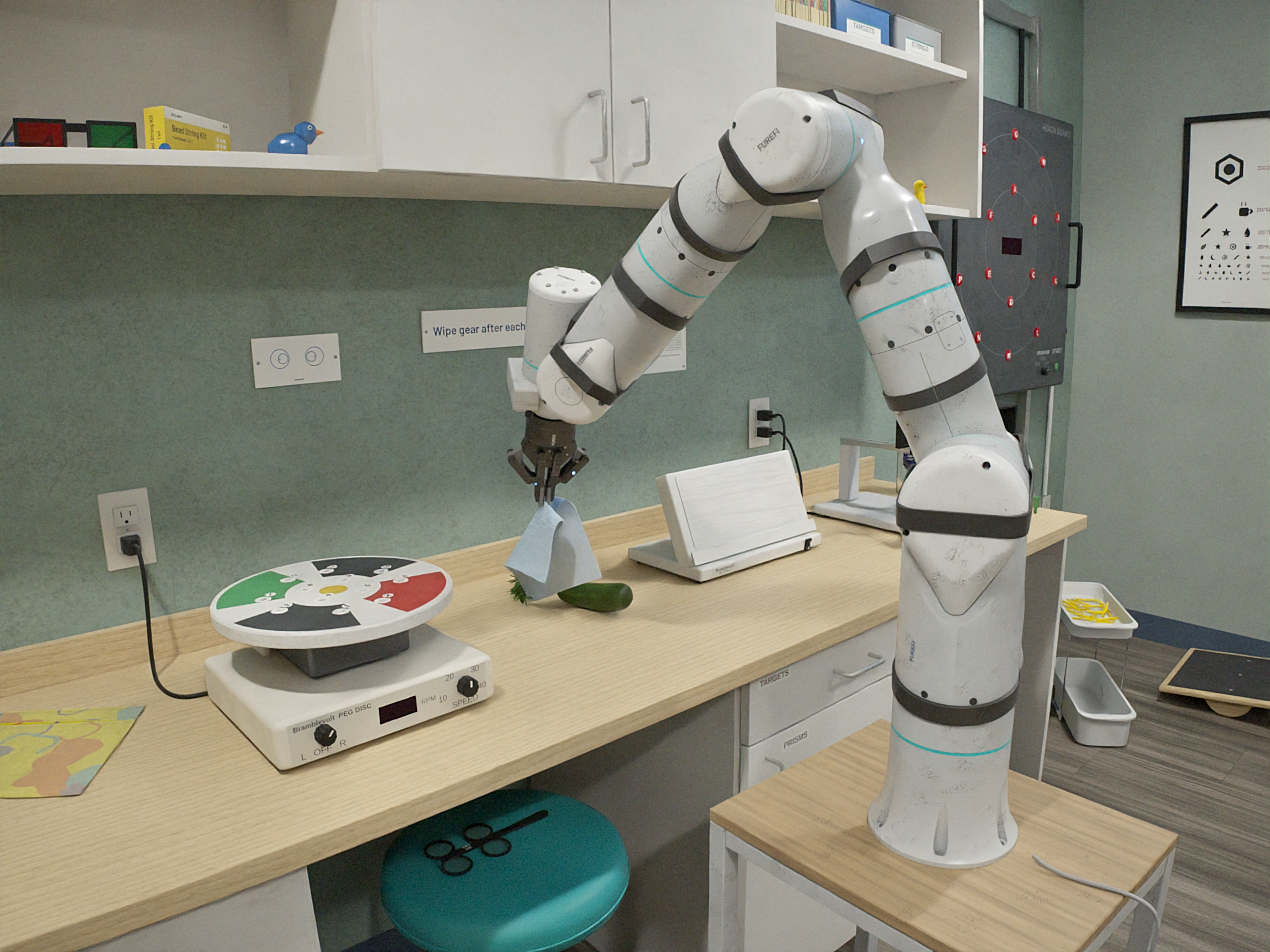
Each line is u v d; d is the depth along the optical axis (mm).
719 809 991
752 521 1692
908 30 1885
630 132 1345
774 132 833
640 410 1843
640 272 983
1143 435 3018
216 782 937
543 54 1226
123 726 1051
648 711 1120
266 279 1317
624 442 1827
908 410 899
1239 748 2313
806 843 921
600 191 1437
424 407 1523
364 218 1403
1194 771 2220
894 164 2176
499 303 1590
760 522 1704
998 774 873
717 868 998
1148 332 2952
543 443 1305
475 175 1204
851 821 957
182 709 1111
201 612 1303
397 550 1528
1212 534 2881
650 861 1515
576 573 1444
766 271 2030
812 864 885
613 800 1572
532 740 1033
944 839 878
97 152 904
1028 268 2658
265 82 1254
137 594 1256
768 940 1416
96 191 1114
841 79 2016
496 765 978
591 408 1080
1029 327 2711
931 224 2305
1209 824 1983
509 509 1668
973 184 2026
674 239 945
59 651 1176
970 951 747
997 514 788
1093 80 2944
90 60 1097
